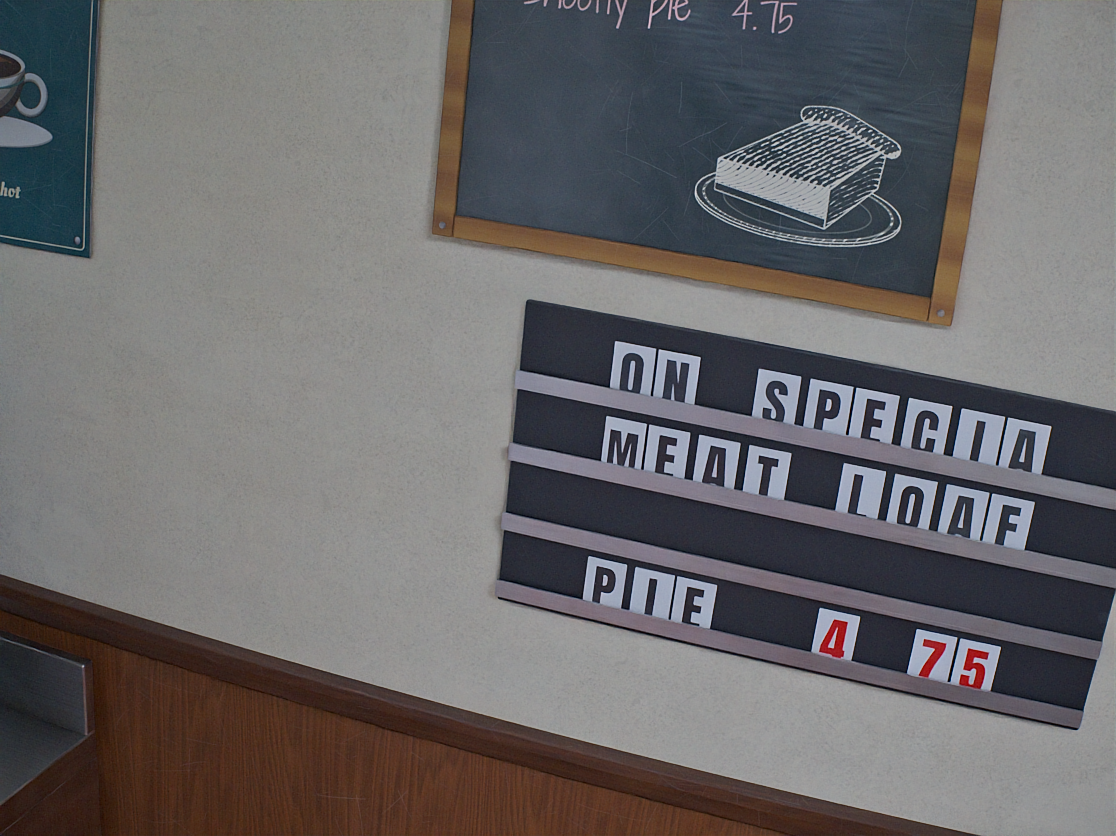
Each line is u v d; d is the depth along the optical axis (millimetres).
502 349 1465
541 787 1597
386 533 1568
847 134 1285
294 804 1719
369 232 1477
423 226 1456
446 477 1526
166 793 1785
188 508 1646
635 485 1441
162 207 1548
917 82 1252
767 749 1494
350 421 1545
